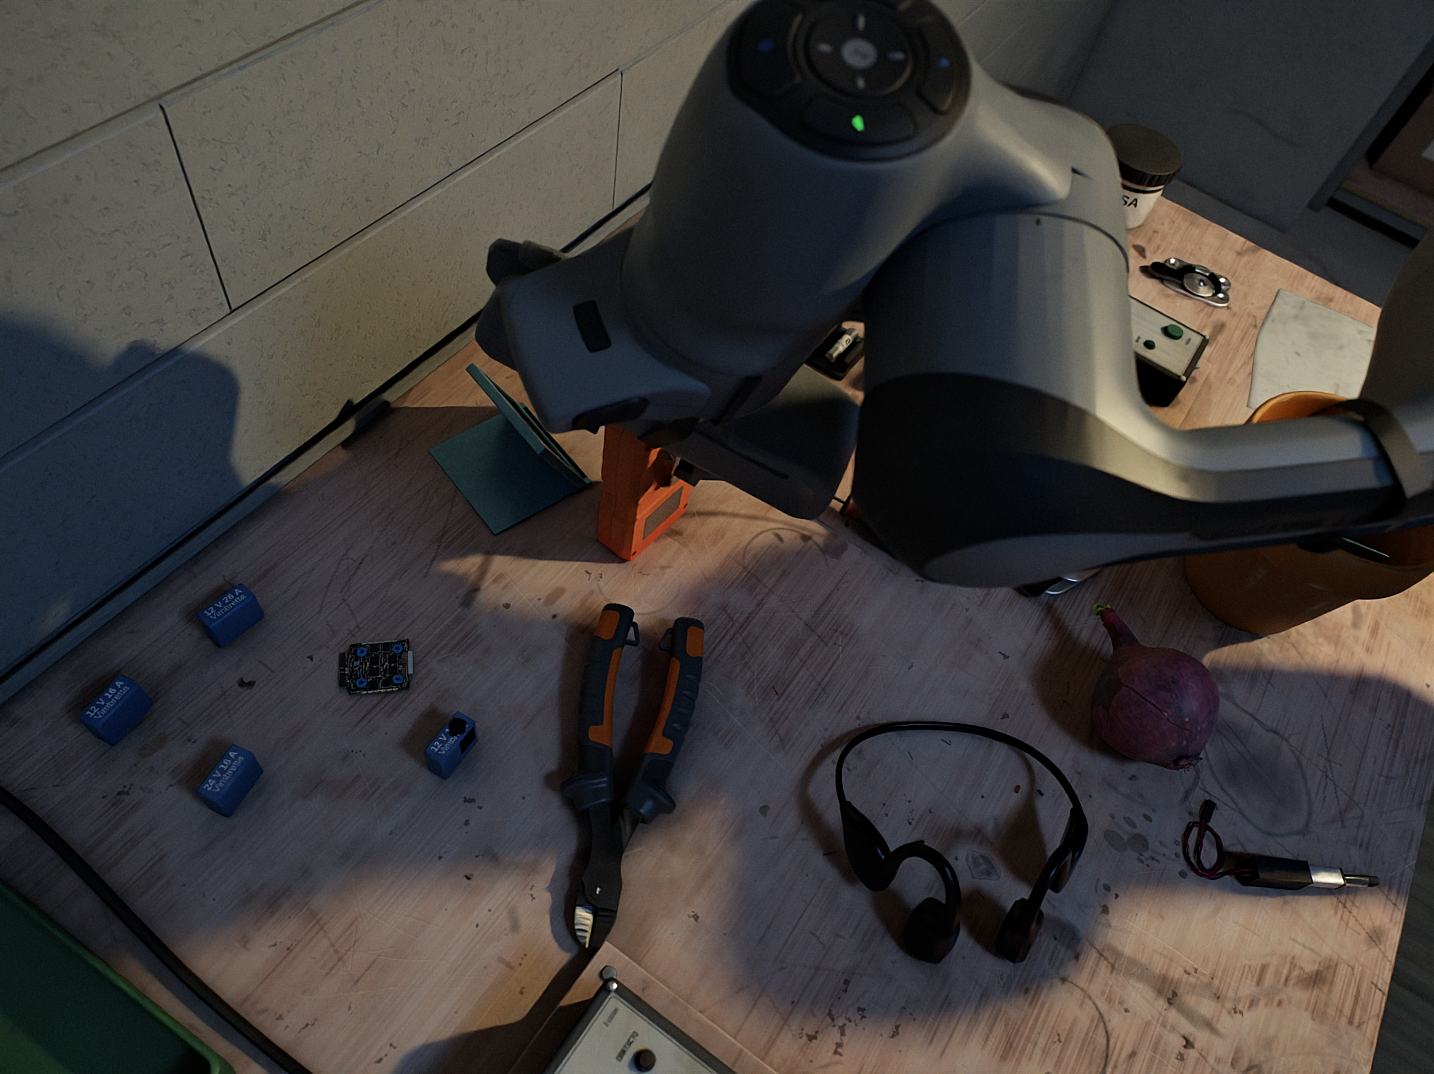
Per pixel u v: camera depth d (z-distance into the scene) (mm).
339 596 615
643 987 508
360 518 648
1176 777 636
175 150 470
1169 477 326
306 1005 491
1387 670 711
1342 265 2341
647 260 381
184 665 576
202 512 620
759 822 577
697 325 378
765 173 296
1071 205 341
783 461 478
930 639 665
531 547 656
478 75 614
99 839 518
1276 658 701
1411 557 643
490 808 558
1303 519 343
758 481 526
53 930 461
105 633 579
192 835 526
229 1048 476
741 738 604
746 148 295
